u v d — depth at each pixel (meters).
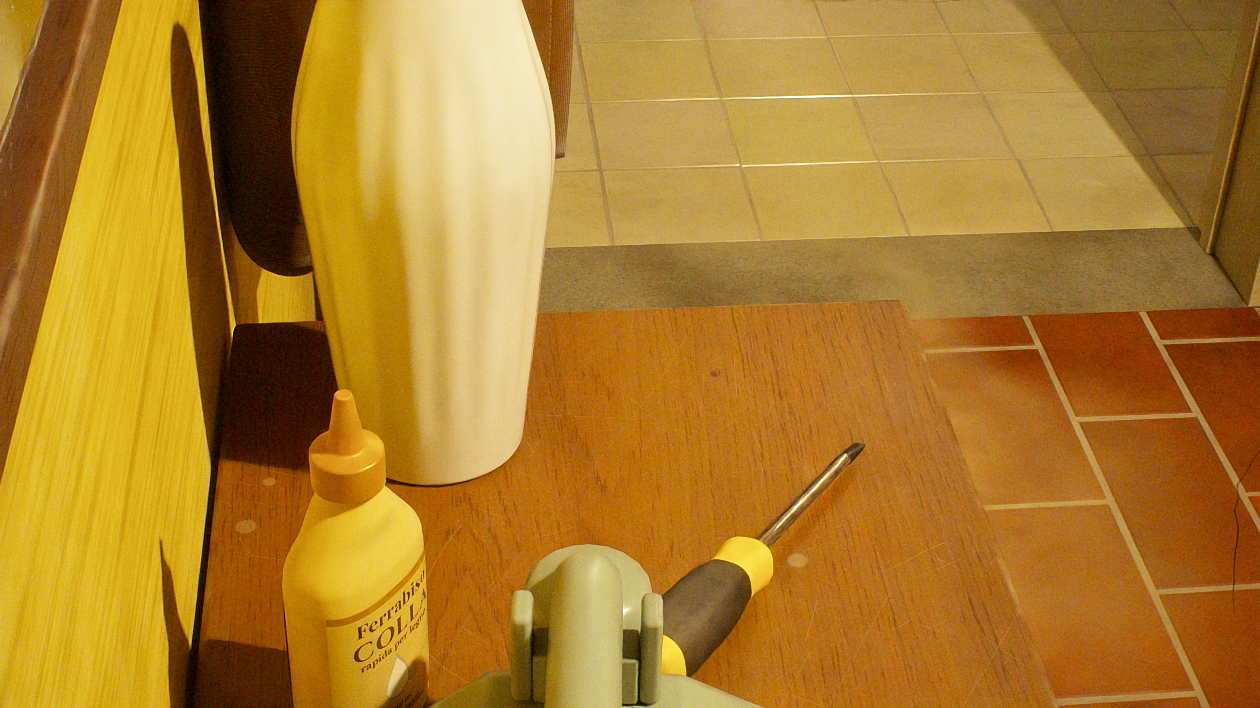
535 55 0.892
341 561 0.768
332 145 0.868
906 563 0.943
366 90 0.850
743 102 3.015
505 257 0.906
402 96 0.848
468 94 0.855
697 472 0.996
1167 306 2.581
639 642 0.740
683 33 3.204
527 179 0.890
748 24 3.237
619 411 1.036
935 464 1.006
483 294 0.910
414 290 0.898
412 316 0.908
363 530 0.769
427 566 0.933
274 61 1.013
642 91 3.036
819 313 1.116
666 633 0.853
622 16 3.250
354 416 0.752
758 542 0.914
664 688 0.752
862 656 0.890
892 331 1.103
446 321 0.911
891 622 0.909
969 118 2.992
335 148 0.868
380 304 0.907
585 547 0.783
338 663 0.787
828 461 1.006
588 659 0.690
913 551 0.950
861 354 1.084
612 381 1.058
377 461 0.759
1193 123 2.999
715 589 0.880
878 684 0.876
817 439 1.020
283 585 0.782
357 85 0.851
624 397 1.046
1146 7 3.333
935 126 2.968
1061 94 3.064
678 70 3.096
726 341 1.091
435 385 0.937
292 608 0.779
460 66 0.849
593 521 0.963
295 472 0.988
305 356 1.069
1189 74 3.133
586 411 1.035
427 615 0.905
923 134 2.947
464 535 0.952
